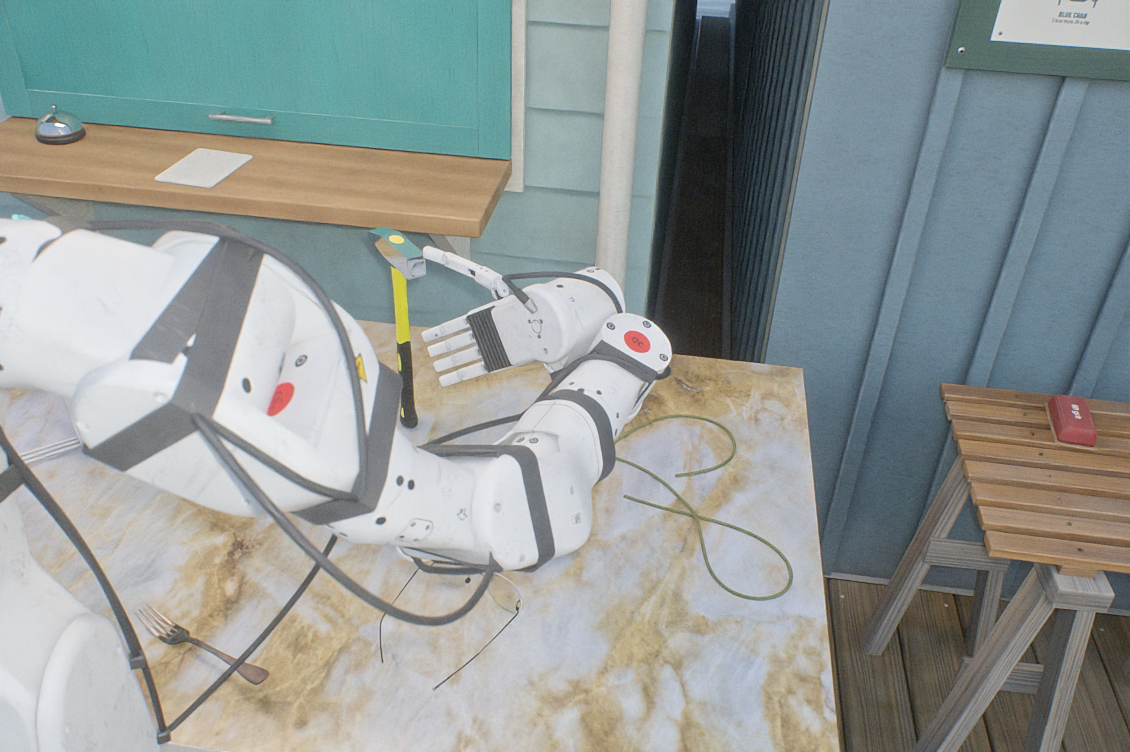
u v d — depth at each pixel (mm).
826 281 1915
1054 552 1436
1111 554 1436
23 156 1756
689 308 3350
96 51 1811
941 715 1714
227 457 540
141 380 541
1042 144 1698
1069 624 1515
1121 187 1728
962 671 1676
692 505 1316
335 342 658
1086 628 1501
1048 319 1889
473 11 1667
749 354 2533
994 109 1687
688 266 3606
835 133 1751
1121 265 1791
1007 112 1686
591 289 1012
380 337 1640
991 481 1580
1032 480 1572
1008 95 1671
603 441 899
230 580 1177
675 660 1099
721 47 6010
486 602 1161
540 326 1000
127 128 1886
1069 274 1832
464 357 1194
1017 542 1451
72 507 1274
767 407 1509
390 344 1623
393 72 1748
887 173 1777
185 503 1287
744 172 3517
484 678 1070
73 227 591
